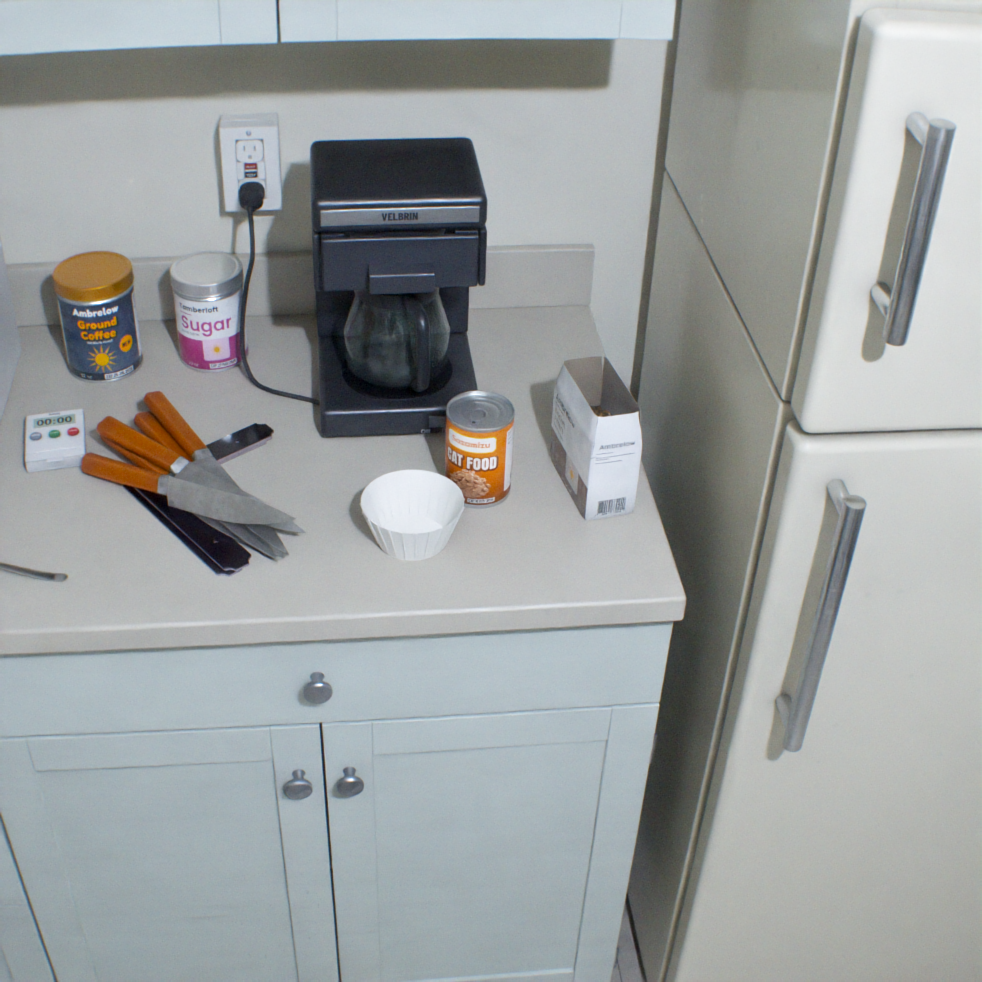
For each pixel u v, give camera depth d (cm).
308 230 181.9
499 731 159.7
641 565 149.5
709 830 167.3
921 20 104.8
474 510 155.9
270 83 168.4
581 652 152.9
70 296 165.7
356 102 171.3
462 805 168.6
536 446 165.8
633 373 202.3
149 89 167.0
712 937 180.6
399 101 171.9
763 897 175.9
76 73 164.4
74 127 168.8
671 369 176.9
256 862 171.5
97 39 131.8
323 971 187.5
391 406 163.3
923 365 124.7
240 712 153.1
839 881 175.8
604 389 159.3
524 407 172.0
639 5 135.9
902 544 138.7
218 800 163.2
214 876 172.5
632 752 164.7
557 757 164.8
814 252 123.4
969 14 107.0
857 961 189.5
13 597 142.2
